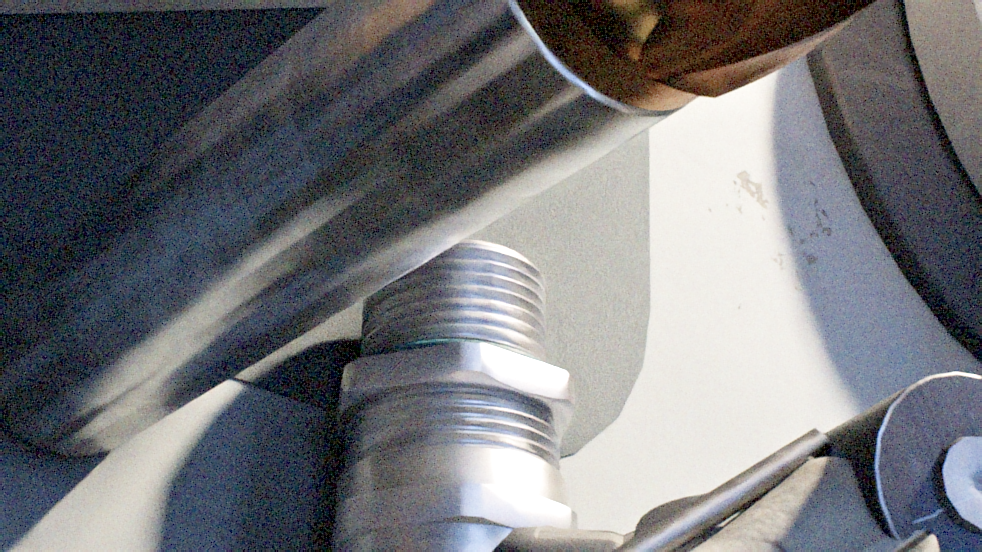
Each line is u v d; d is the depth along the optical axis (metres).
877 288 0.264
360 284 0.132
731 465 0.228
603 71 0.106
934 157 0.269
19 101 0.177
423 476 0.168
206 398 0.179
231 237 0.130
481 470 0.168
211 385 0.151
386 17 0.115
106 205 0.145
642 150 0.239
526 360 0.176
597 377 0.217
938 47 0.268
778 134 0.262
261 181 0.126
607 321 0.222
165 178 0.136
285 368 0.186
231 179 0.128
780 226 0.254
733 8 0.104
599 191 0.230
